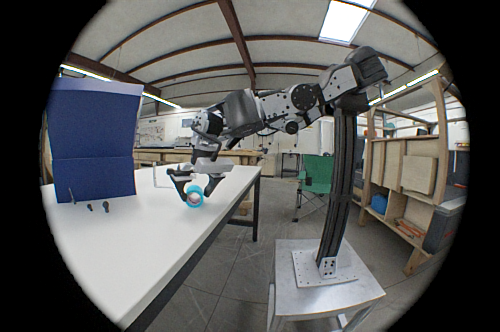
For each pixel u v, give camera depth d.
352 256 0.490
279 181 4.376
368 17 1.505
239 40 2.654
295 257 0.537
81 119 0.187
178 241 0.206
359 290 0.292
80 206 0.196
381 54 2.480
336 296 0.299
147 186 0.490
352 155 0.412
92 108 0.202
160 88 5.915
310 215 1.994
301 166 5.149
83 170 0.232
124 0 0.908
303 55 3.681
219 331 0.400
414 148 0.710
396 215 0.963
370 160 1.351
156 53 3.211
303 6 1.812
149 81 5.038
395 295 0.391
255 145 5.404
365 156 1.510
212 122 0.304
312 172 2.216
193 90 5.647
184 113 5.762
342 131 0.403
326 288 0.347
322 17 2.003
